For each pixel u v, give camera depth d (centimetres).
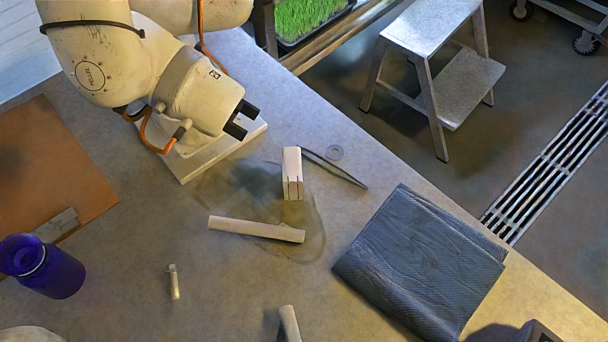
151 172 71.3
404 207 66.4
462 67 170.4
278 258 63.1
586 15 219.0
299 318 58.5
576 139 191.9
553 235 156.5
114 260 63.4
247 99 79.3
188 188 69.6
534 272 61.2
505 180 169.0
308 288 60.6
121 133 75.7
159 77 40.3
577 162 183.9
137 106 78.9
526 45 208.4
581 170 170.8
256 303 59.7
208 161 70.4
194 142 70.7
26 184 70.2
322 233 65.0
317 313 58.8
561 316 58.0
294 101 78.8
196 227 65.9
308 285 60.9
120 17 34.4
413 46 145.0
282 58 163.1
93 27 33.8
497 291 59.9
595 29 189.1
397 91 164.8
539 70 199.6
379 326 57.8
